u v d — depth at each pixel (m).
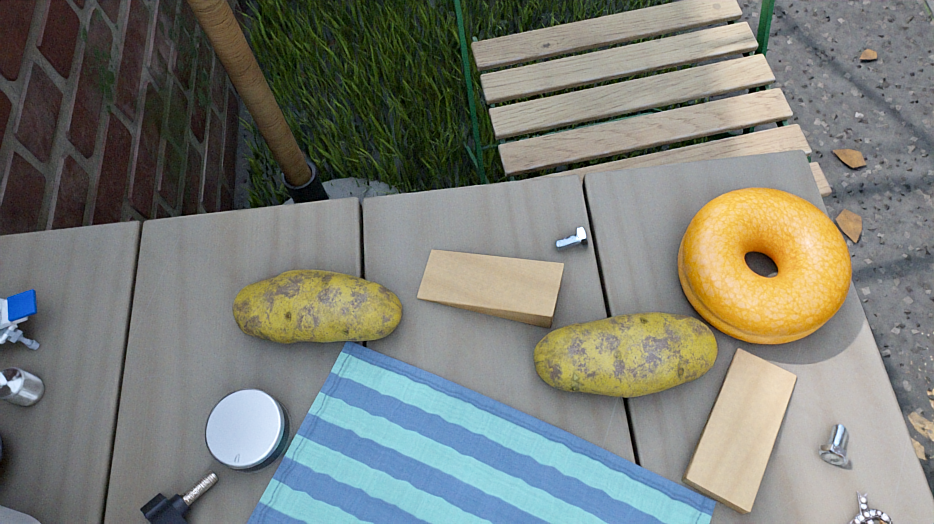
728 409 0.387
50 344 0.438
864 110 1.365
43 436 0.412
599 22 0.898
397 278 0.442
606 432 0.392
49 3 0.809
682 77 0.852
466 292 0.425
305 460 0.394
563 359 0.381
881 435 0.382
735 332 0.394
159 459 0.402
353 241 0.456
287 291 0.406
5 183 0.698
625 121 0.830
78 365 0.431
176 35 1.161
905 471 0.373
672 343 0.378
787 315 0.375
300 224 0.464
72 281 0.457
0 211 0.685
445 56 1.424
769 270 0.428
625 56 0.872
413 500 0.381
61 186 0.789
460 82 1.451
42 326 0.444
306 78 1.483
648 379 0.376
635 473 0.380
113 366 0.429
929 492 0.368
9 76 0.722
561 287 0.432
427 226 0.457
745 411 0.386
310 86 1.457
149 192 1.004
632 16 0.899
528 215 0.456
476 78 1.402
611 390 0.380
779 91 0.834
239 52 0.742
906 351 1.154
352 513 0.380
